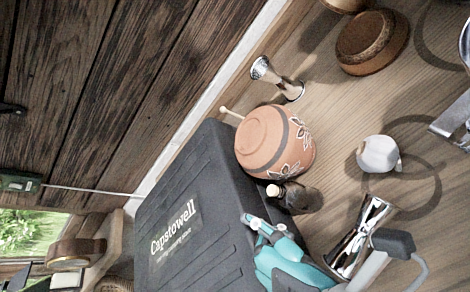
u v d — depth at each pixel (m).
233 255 0.308
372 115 0.337
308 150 0.342
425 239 0.259
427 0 0.324
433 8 0.316
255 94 0.562
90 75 0.492
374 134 0.328
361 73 0.357
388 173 0.302
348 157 0.348
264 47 0.526
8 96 0.480
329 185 0.359
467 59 0.222
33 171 0.626
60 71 0.471
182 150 0.509
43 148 0.585
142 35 0.464
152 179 0.773
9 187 0.612
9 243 2.527
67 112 0.535
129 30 0.452
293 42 0.508
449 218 0.249
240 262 0.296
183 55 0.514
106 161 0.669
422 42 0.314
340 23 0.425
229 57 0.549
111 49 0.467
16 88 0.473
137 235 0.576
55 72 0.470
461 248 0.237
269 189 0.314
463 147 0.238
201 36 0.495
